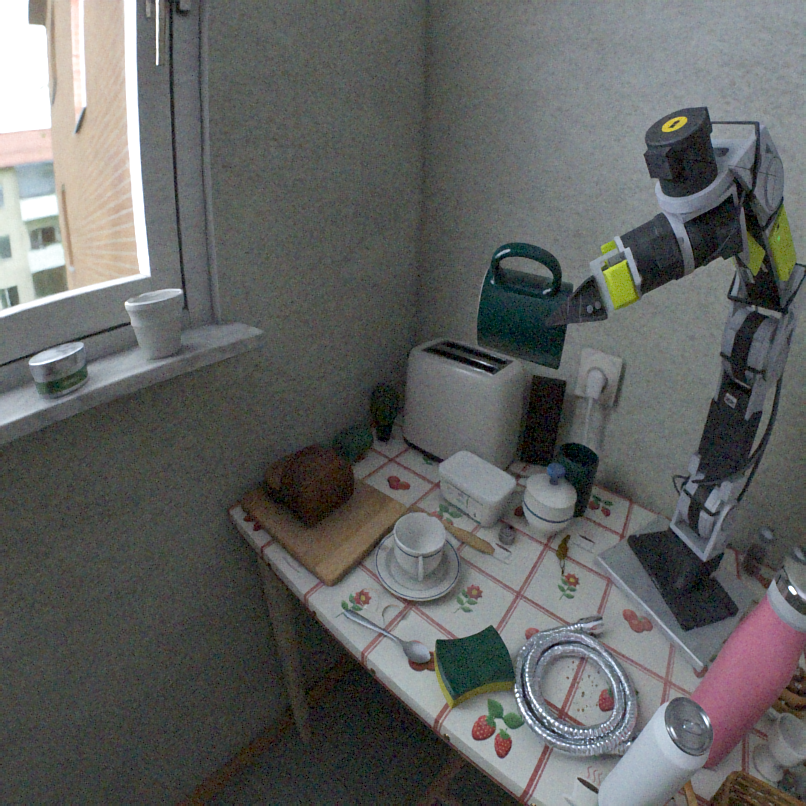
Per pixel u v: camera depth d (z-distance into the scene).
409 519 0.572
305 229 0.659
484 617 0.491
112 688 0.554
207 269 0.569
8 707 0.401
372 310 0.854
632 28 0.462
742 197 0.225
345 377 0.844
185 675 0.685
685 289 0.543
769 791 0.214
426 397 0.776
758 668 0.233
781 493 0.483
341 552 0.570
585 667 0.414
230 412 0.642
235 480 0.685
